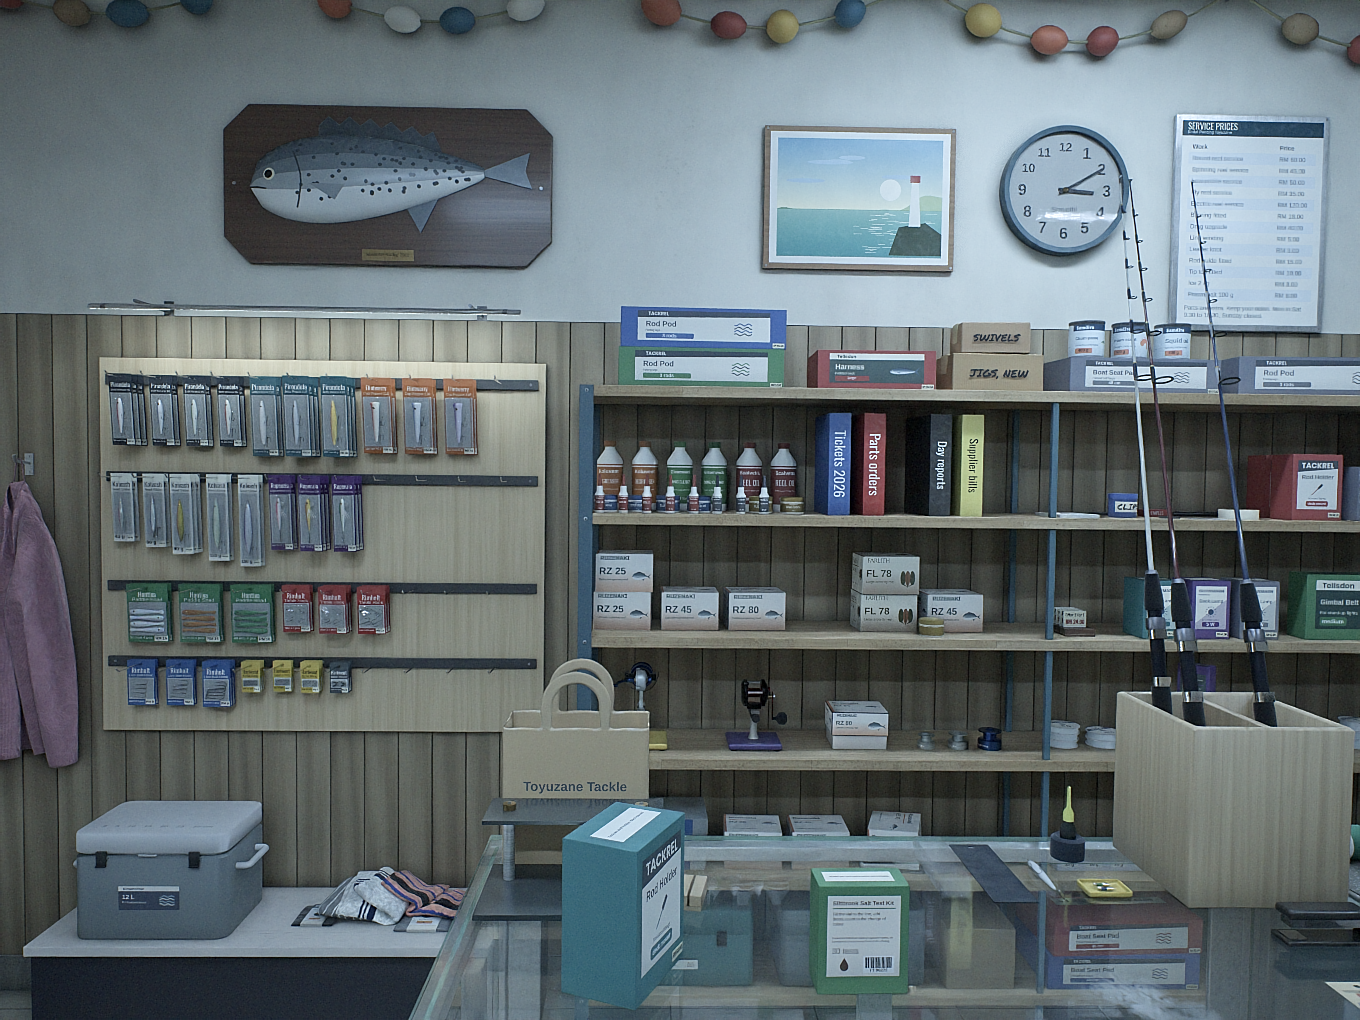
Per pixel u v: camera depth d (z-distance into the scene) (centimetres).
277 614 271.9
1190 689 138.4
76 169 268.1
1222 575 279.7
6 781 274.2
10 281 268.9
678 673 277.3
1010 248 274.7
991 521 247.1
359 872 265.5
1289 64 274.5
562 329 272.8
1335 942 118.9
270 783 275.9
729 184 272.3
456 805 277.3
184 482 262.0
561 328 272.7
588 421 243.5
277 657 271.6
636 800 137.7
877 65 271.9
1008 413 276.6
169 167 268.7
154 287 269.9
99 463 271.3
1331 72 274.8
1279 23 274.0
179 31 267.3
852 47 271.6
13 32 266.4
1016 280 275.1
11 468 270.8
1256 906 129.2
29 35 266.5
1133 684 280.4
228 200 267.5
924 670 278.8
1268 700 137.9
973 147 273.4
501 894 128.9
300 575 271.7
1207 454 278.2
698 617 257.0
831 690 278.4
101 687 273.8
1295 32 267.7
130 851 243.6
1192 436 277.9
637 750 139.5
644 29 270.1
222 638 270.1
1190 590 253.6
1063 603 279.0
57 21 266.5
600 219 271.9
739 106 271.5
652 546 275.7
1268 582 253.0
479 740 276.7
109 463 269.3
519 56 269.6
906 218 272.2
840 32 271.3
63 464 271.1
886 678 278.7
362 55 268.7
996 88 272.9
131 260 269.4
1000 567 278.1
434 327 271.9
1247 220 274.4
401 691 273.5
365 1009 246.0
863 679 278.5
